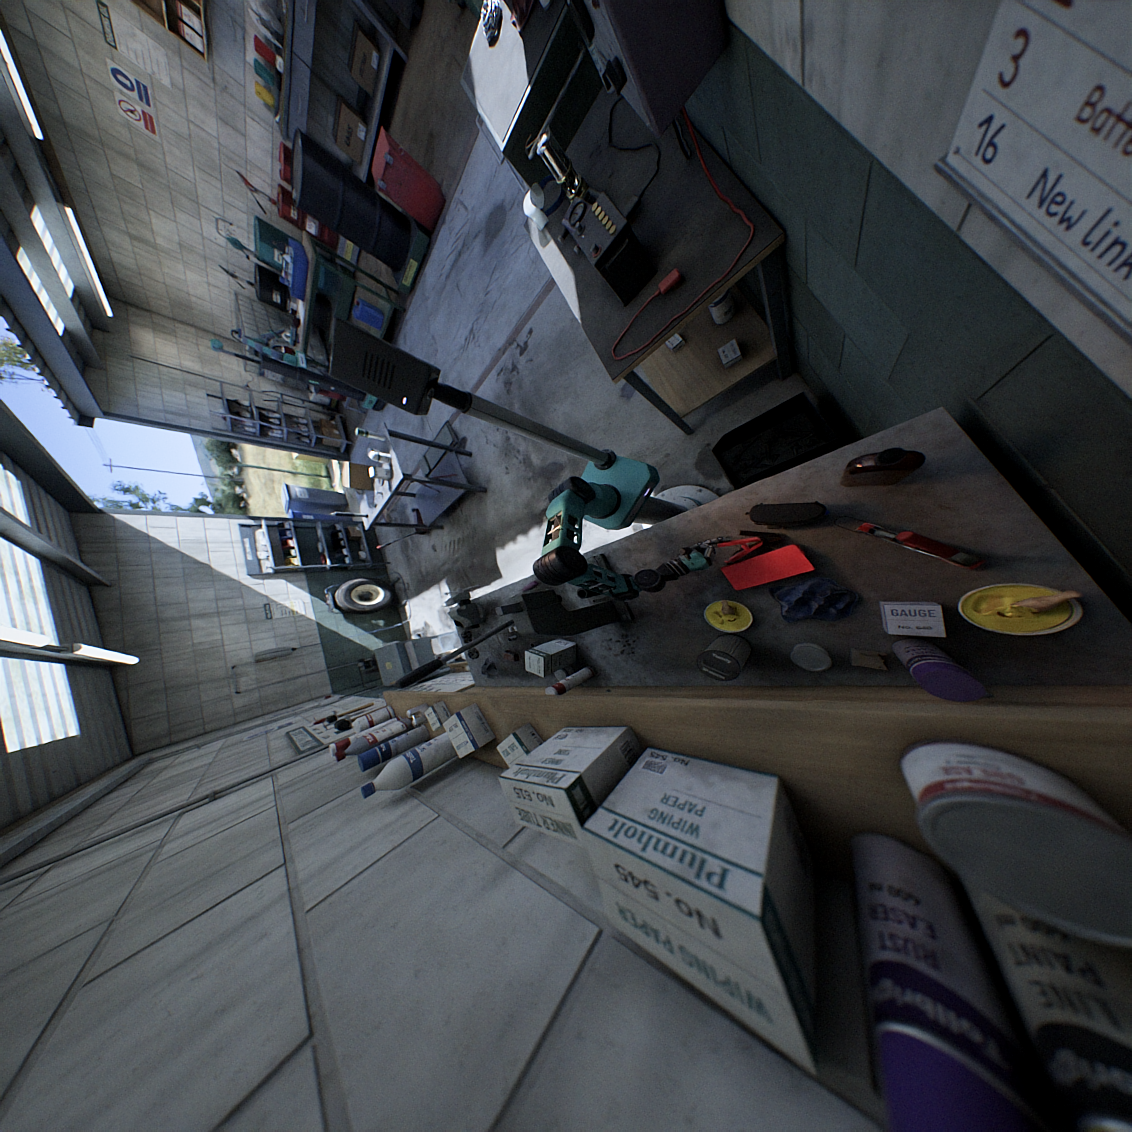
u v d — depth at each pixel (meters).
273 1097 0.254
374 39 3.110
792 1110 0.188
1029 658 0.507
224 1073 0.278
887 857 0.257
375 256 3.209
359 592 4.566
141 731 2.937
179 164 3.539
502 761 0.721
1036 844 0.175
